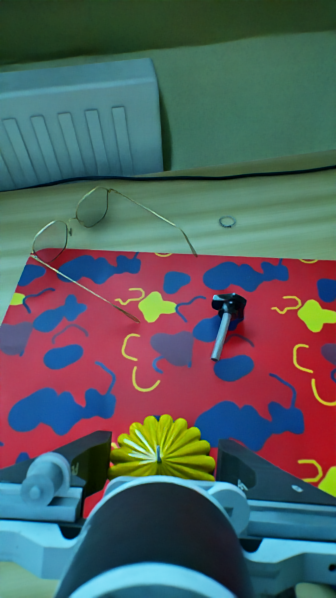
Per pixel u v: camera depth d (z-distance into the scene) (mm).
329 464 331
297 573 139
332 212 508
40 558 133
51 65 572
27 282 455
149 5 533
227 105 659
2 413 366
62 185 559
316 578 141
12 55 554
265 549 140
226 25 567
